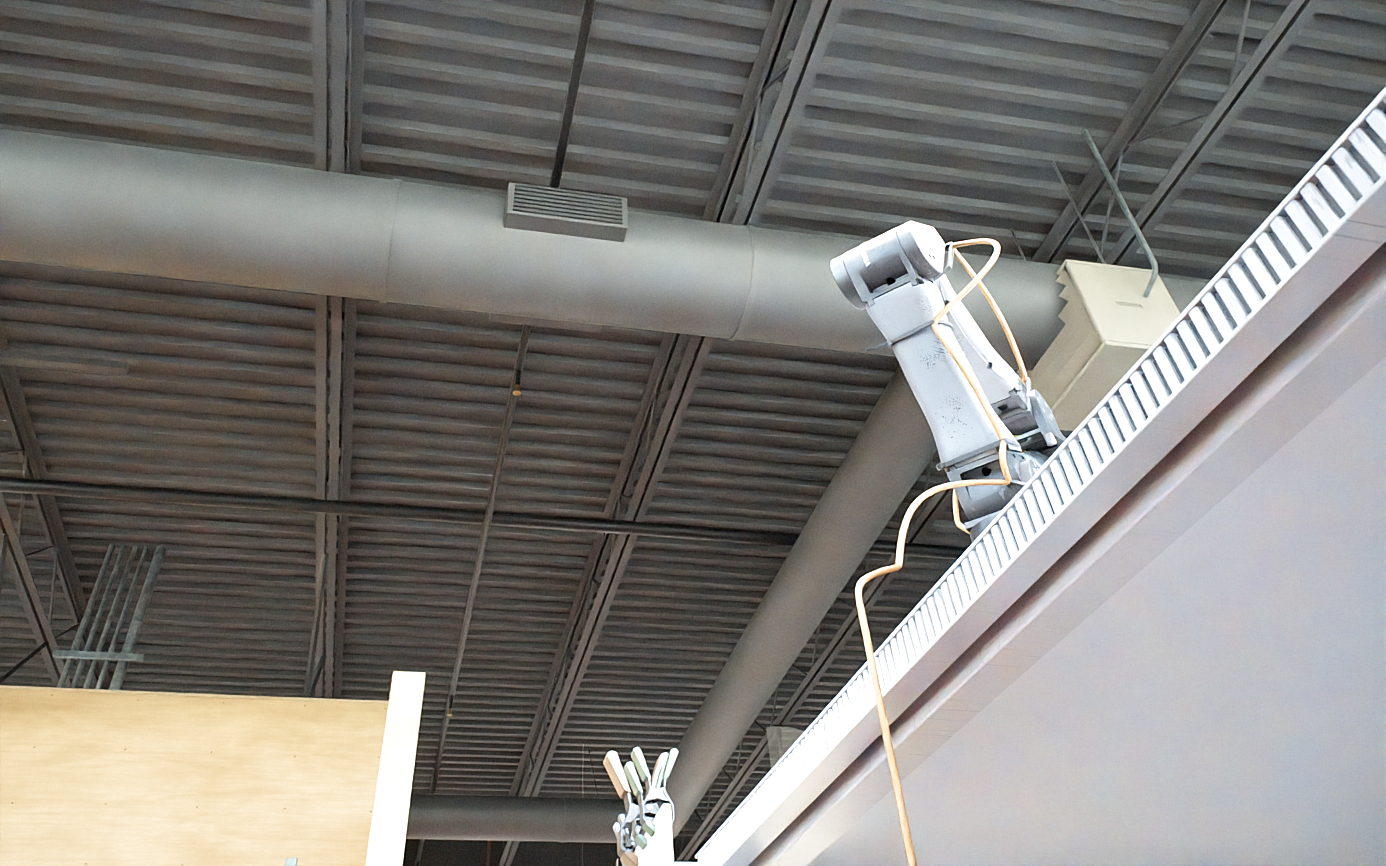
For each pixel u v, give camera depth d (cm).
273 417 590.0
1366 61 452.5
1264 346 63.6
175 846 537.5
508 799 823.6
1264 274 61.5
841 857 137.8
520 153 466.4
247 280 376.2
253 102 439.9
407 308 527.7
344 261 370.8
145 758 563.5
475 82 435.1
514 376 478.1
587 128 453.8
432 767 943.8
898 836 132.9
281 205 364.7
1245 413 66.9
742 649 635.1
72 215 353.4
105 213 354.9
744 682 646.3
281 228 364.4
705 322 400.2
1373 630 97.6
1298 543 85.8
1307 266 58.8
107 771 555.4
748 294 394.4
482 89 442.0
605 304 390.5
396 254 371.8
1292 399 65.5
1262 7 431.3
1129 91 458.0
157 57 422.9
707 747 712.1
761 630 610.2
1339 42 440.7
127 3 407.6
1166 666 101.1
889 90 451.6
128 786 552.4
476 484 643.1
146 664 788.1
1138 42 437.0
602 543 684.4
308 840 551.7
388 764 419.9
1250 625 95.8
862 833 131.5
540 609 751.7
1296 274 59.3
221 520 659.6
